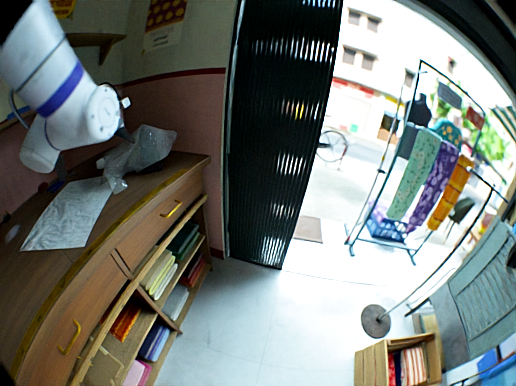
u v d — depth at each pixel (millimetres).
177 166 603
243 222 1077
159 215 512
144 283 519
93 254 239
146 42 513
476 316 315
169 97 694
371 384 452
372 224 1914
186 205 686
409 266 1379
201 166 664
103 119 181
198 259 996
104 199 381
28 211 230
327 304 1067
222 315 935
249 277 1202
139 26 447
